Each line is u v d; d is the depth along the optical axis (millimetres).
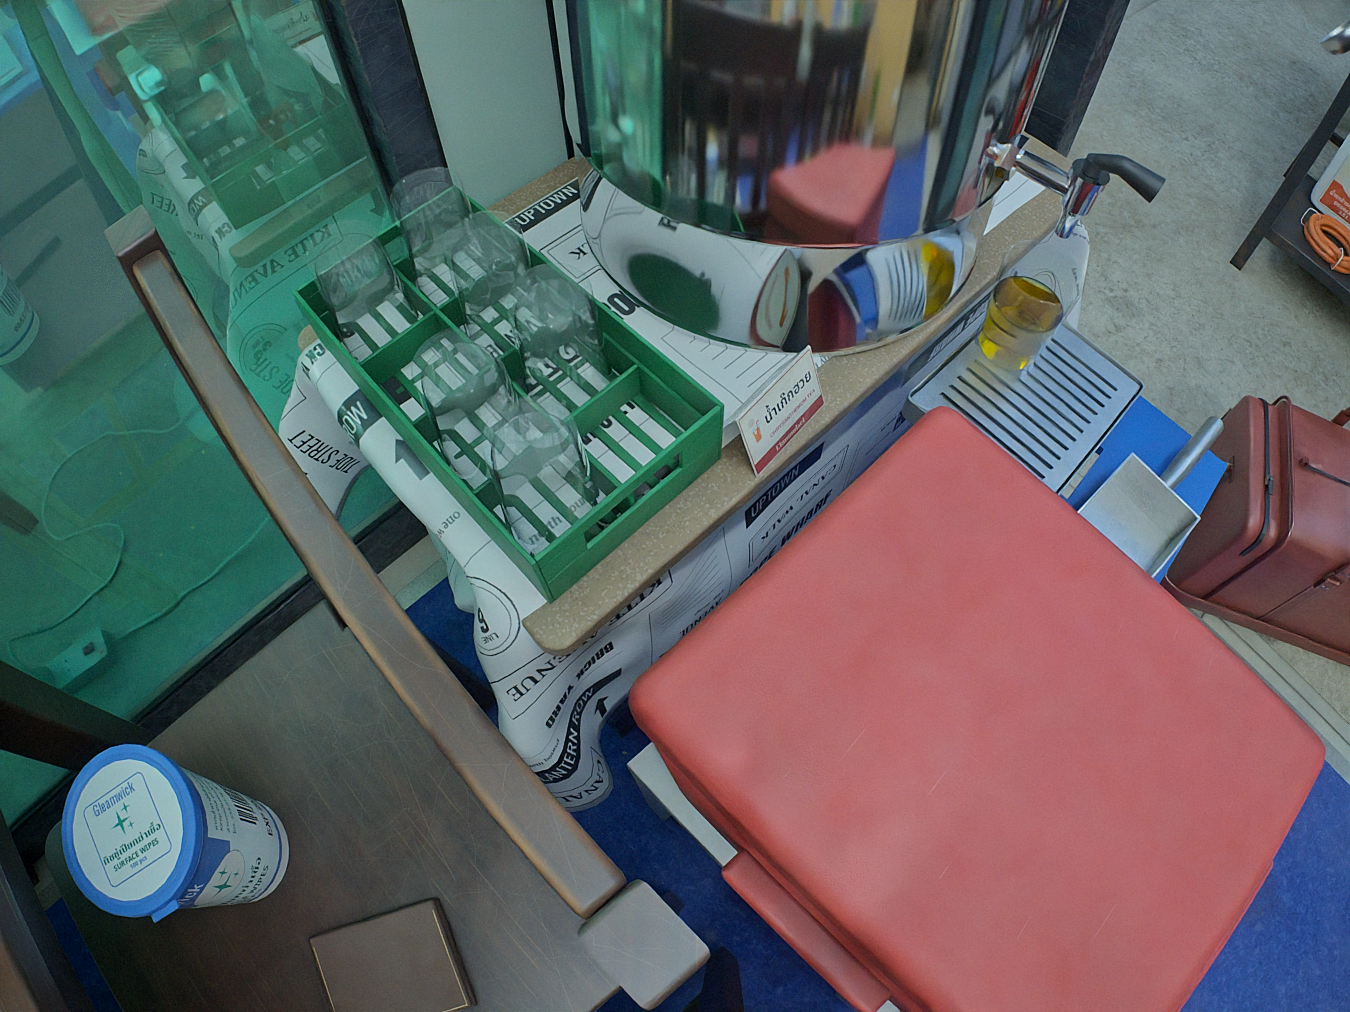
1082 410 691
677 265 612
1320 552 904
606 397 608
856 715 416
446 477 554
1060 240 875
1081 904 361
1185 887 361
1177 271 1492
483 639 570
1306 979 841
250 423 279
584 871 207
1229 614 1089
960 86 444
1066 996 338
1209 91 1853
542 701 626
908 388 888
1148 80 1853
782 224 537
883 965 363
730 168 504
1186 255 1517
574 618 562
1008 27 415
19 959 280
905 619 441
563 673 631
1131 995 335
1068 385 705
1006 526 468
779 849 387
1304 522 910
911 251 576
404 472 613
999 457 492
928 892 370
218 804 486
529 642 572
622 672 769
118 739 638
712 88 454
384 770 616
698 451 579
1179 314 1434
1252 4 2196
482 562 575
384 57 596
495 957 547
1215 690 414
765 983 906
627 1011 890
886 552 461
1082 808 386
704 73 446
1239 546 968
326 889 567
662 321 682
